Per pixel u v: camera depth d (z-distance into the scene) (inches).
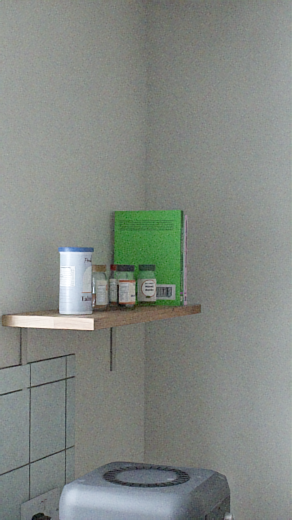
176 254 85.13
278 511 90.16
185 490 66.34
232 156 92.10
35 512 74.31
